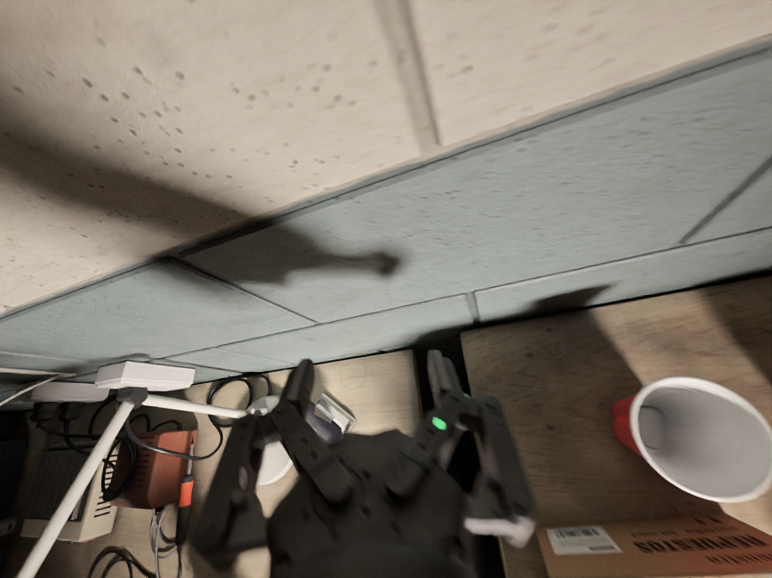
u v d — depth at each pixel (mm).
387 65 101
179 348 410
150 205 152
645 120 133
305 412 171
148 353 420
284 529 104
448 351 629
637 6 92
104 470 581
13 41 84
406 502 111
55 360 407
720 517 282
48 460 669
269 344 434
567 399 373
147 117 109
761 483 212
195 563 534
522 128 135
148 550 578
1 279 202
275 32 90
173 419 686
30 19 80
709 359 338
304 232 188
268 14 85
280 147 128
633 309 385
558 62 106
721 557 222
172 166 131
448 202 174
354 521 106
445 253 231
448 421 138
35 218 151
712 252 278
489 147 141
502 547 341
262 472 536
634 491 319
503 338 429
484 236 213
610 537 283
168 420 652
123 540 608
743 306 345
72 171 128
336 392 565
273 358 527
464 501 113
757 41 108
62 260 189
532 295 344
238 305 287
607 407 356
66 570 631
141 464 555
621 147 147
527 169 155
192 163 131
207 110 110
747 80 119
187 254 199
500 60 104
